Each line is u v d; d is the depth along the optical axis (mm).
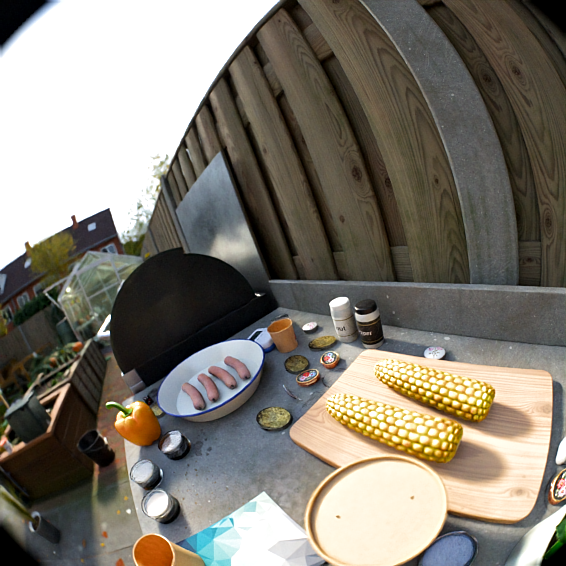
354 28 249
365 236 522
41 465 696
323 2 229
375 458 144
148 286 573
